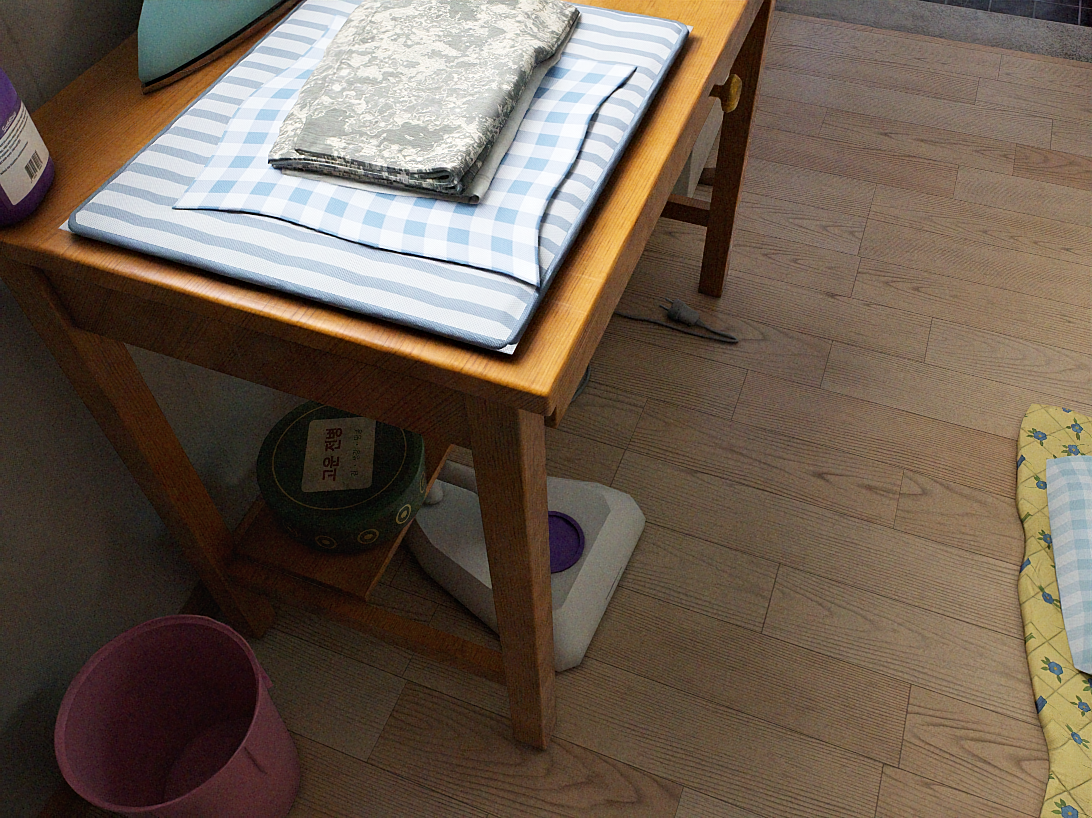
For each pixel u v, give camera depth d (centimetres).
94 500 97.7
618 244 62.1
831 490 134.8
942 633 120.5
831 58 207.1
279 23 79.0
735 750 111.7
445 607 124.5
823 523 131.3
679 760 111.1
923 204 174.7
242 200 63.0
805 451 139.3
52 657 98.3
